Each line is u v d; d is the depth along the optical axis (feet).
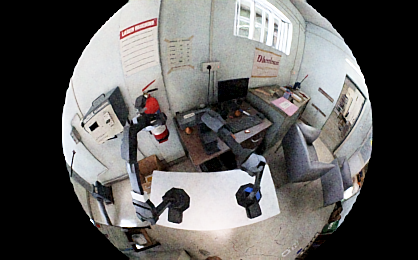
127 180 3.501
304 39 3.364
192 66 2.526
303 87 6.244
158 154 4.033
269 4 1.193
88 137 1.292
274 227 2.427
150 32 1.064
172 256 0.912
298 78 6.304
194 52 2.242
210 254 1.665
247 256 1.455
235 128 2.951
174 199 1.552
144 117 1.034
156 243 1.512
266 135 4.244
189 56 2.260
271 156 5.133
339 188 1.216
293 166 3.057
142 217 0.656
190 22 1.476
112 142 2.250
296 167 2.844
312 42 2.922
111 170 2.686
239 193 2.159
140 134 2.928
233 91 3.262
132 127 0.787
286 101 3.751
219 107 3.582
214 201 2.036
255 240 2.112
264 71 4.014
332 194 1.516
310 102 6.146
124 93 1.818
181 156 4.589
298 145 3.067
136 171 0.779
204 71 2.716
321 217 1.620
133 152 0.813
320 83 4.468
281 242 1.637
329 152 4.947
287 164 3.552
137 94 1.927
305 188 3.502
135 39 0.963
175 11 1.002
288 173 3.270
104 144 2.000
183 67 2.411
